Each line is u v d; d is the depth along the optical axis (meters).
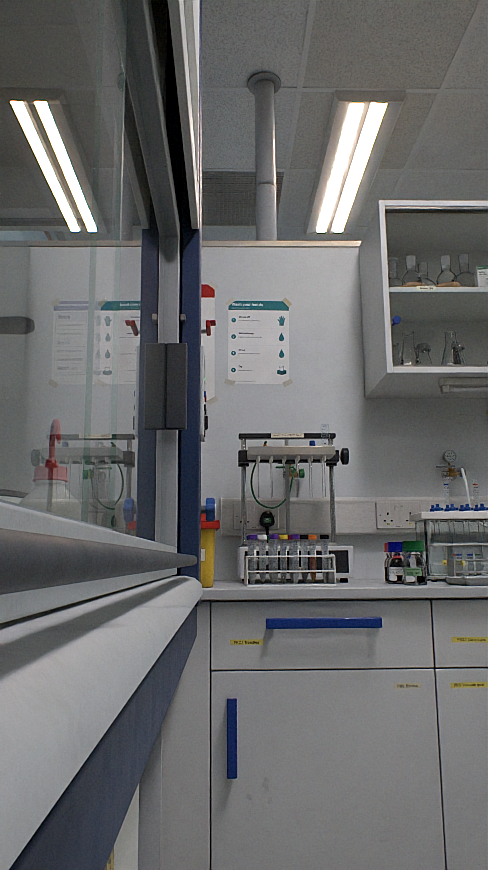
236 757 1.442
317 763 1.480
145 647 0.421
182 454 1.433
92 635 0.330
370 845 1.453
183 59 1.007
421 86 2.850
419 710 1.504
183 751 1.479
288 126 3.105
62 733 0.209
